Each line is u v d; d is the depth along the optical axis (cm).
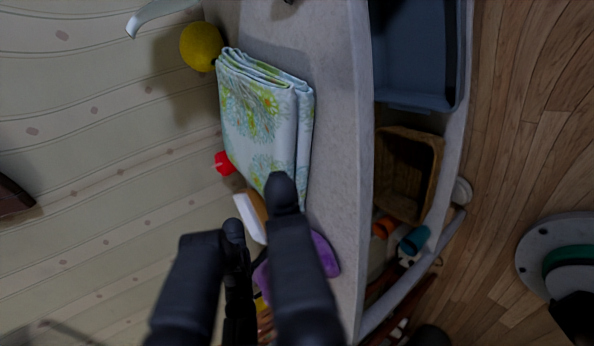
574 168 50.8
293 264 6.7
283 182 10.0
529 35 48.5
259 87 21.3
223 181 53.5
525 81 53.0
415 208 70.0
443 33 44.4
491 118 67.0
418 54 52.4
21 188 28.7
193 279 6.5
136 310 48.5
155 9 21.6
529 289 70.8
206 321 5.6
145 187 43.0
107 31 29.6
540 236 59.6
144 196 43.4
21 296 33.2
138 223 44.0
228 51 29.1
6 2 23.7
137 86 36.3
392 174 76.1
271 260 7.3
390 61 60.1
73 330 39.9
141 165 41.3
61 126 29.9
